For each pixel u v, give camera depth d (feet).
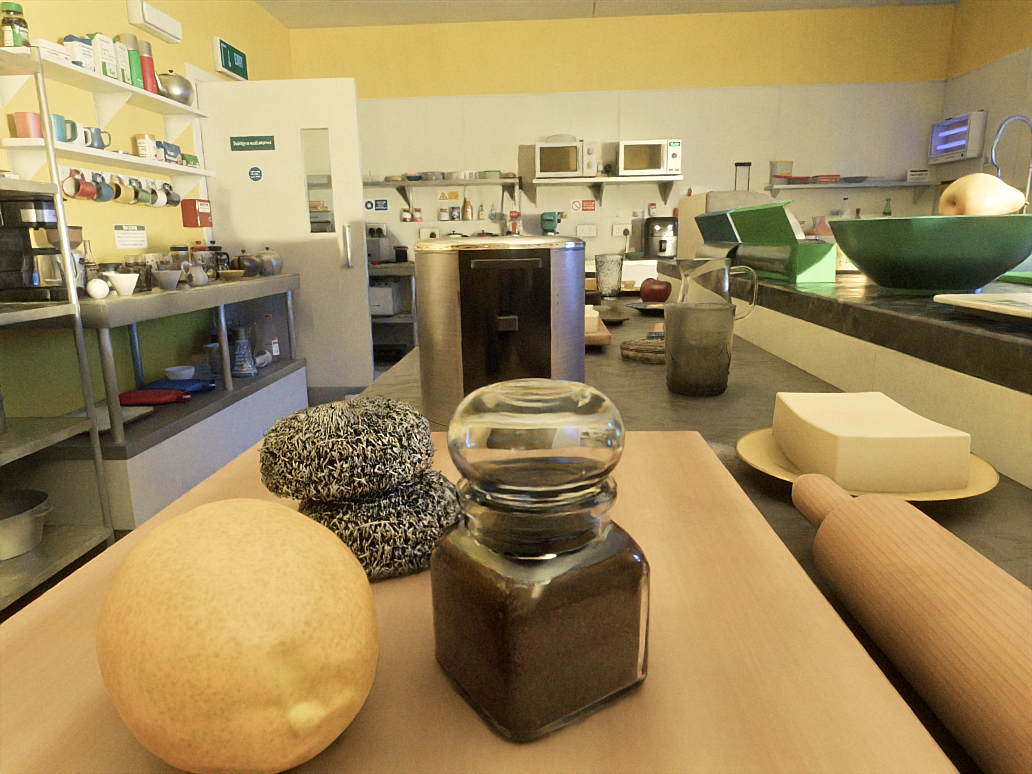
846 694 0.725
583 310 1.927
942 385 1.926
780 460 1.680
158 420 8.706
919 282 2.680
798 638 0.827
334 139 12.627
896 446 1.409
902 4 16.195
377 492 0.995
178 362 11.953
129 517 7.807
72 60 8.890
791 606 0.898
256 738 0.542
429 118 17.430
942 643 0.753
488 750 0.656
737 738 0.665
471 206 17.629
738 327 4.003
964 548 0.878
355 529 0.987
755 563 1.017
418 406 2.418
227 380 10.353
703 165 17.301
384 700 0.730
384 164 17.733
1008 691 0.656
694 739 0.665
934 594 0.804
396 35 17.068
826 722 0.684
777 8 16.308
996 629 0.715
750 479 1.638
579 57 16.939
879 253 2.671
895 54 16.530
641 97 17.043
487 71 17.127
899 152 16.979
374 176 17.812
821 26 16.491
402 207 17.940
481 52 17.041
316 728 0.572
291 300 12.855
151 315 8.103
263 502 0.680
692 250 6.134
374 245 16.695
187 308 8.910
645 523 1.165
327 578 0.603
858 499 1.051
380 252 16.725
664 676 0.761
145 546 0.619
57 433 6.801
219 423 9.827
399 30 17.039
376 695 0.738
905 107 16.755
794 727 0.678
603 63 16.938
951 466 1.408
